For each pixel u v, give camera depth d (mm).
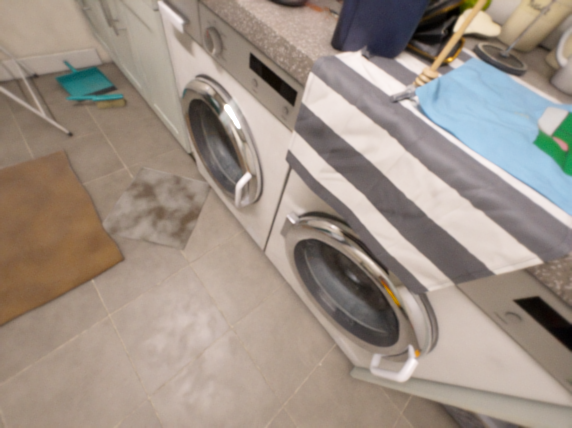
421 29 335
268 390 826
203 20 525
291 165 421
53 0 1259
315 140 341
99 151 1218
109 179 1144
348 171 324
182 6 563
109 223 1029
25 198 1013
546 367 316
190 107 771
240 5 333
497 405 400
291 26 323
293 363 883
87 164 1165
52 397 717
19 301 818
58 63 1443
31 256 901
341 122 290
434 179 238
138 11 728
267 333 920
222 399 790
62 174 1100
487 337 369
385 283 430
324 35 328
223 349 865
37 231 953
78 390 736
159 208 1112
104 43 1371
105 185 1123
